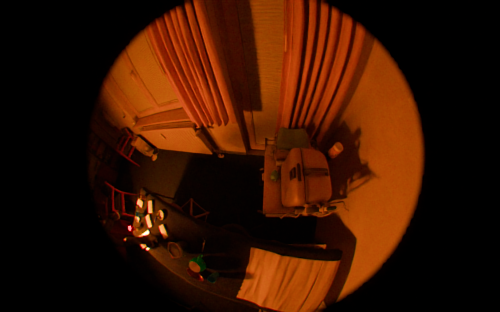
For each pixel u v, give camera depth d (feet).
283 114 2.622
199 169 5.398
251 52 1.807
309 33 0.805
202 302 1.654
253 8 0.820
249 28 1.273
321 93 1.879
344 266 1.146
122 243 0.871
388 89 0.772
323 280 0.950
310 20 0.601
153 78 2.189
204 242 2.006
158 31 0.595
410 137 0.498
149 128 3.993
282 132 2.538
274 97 2.878
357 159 2.002
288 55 1.349
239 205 4.449
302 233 3.556
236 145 4.974
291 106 2.061
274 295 1.069
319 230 3.134
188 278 1.425
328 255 1.276
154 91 2.688
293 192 1.625
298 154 1.847
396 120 0.773
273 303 0.915
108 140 4.587
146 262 2.419
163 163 5.791
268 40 1.494
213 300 1.875
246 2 0.677
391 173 0.920
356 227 1.473
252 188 4.766
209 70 1.586
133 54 1.019
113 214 1.072
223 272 1.650
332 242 2.114
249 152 5.611
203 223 2.366
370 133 1.541
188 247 1.903
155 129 3.833
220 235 2.166
